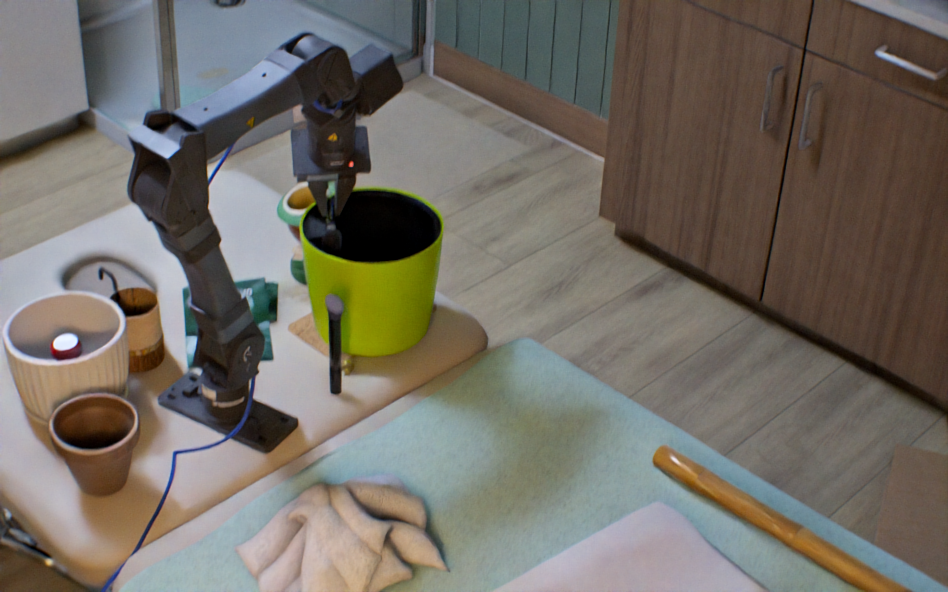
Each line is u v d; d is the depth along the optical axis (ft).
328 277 6.482
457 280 10.875
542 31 12.333
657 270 11.083
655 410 9.718
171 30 11.219
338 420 6.406
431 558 5.629
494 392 6.556
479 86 13.175
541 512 5.938
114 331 6.377
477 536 5.811
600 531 5.766
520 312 10.573
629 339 10.355
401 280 6.470
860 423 9.673
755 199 9.974
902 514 8.458
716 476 5.994
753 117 9.698
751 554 5.774
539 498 6.006
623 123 10.591
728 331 10.476
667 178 10.495
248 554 5.564
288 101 5.685
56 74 11.887
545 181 12.096
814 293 9.923
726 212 10.215
